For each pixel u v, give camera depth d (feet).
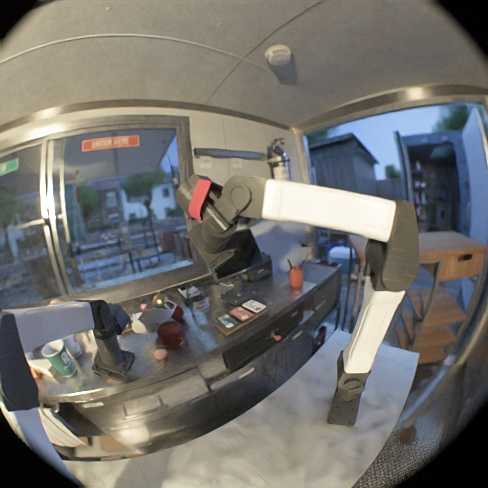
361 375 0.704
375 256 0.698
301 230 4.968
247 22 1.182
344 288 7.115
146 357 1.360
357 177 12.249
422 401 1.034
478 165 1.390
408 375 0.707
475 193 1.882
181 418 1.248
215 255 1.196
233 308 2.264
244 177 0.781
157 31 1.073
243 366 1.767
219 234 0.899
